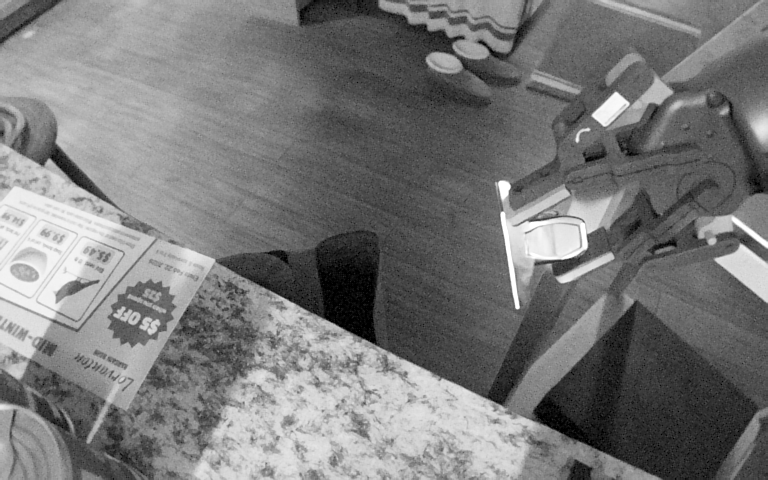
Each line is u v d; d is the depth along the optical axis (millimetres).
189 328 354
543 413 978
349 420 318
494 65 1869
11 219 412
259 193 1624
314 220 1562
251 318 358
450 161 1679
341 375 335
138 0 2343
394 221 1553
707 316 1352
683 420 887
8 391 250
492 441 308
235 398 327
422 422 317
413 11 1898
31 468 196
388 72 1936
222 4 2267
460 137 1738
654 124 237
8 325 355
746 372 1255
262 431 315
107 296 368
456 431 313
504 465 300
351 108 1827
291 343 347
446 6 1832
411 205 1584
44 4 2375
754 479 1103
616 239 292
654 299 1388
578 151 249
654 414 898
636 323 1001
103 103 1909
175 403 325
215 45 2080
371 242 690
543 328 657
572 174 258
